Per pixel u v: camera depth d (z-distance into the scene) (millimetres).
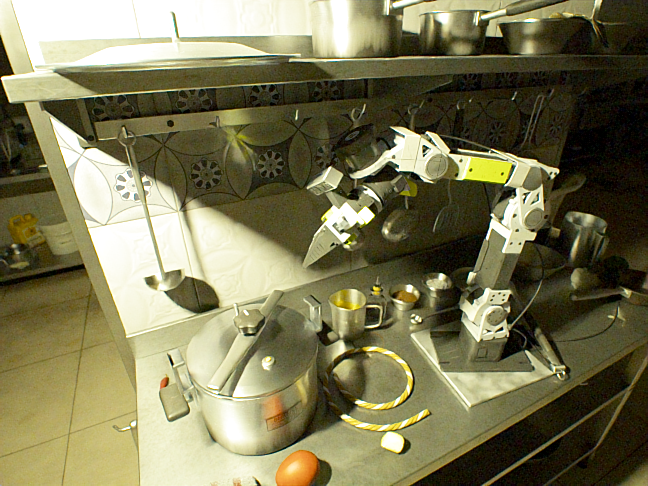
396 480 622
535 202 655
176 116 698
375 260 1139
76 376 1920
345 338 925
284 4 725
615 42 902
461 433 697
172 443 690
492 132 1129
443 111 1012
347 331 912
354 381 816
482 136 1117
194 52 422
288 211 931
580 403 1141
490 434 715
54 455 1528
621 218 3556
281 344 670
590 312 1005
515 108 1129
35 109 620
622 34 884
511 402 755
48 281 2756
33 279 2785
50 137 647
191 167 781
